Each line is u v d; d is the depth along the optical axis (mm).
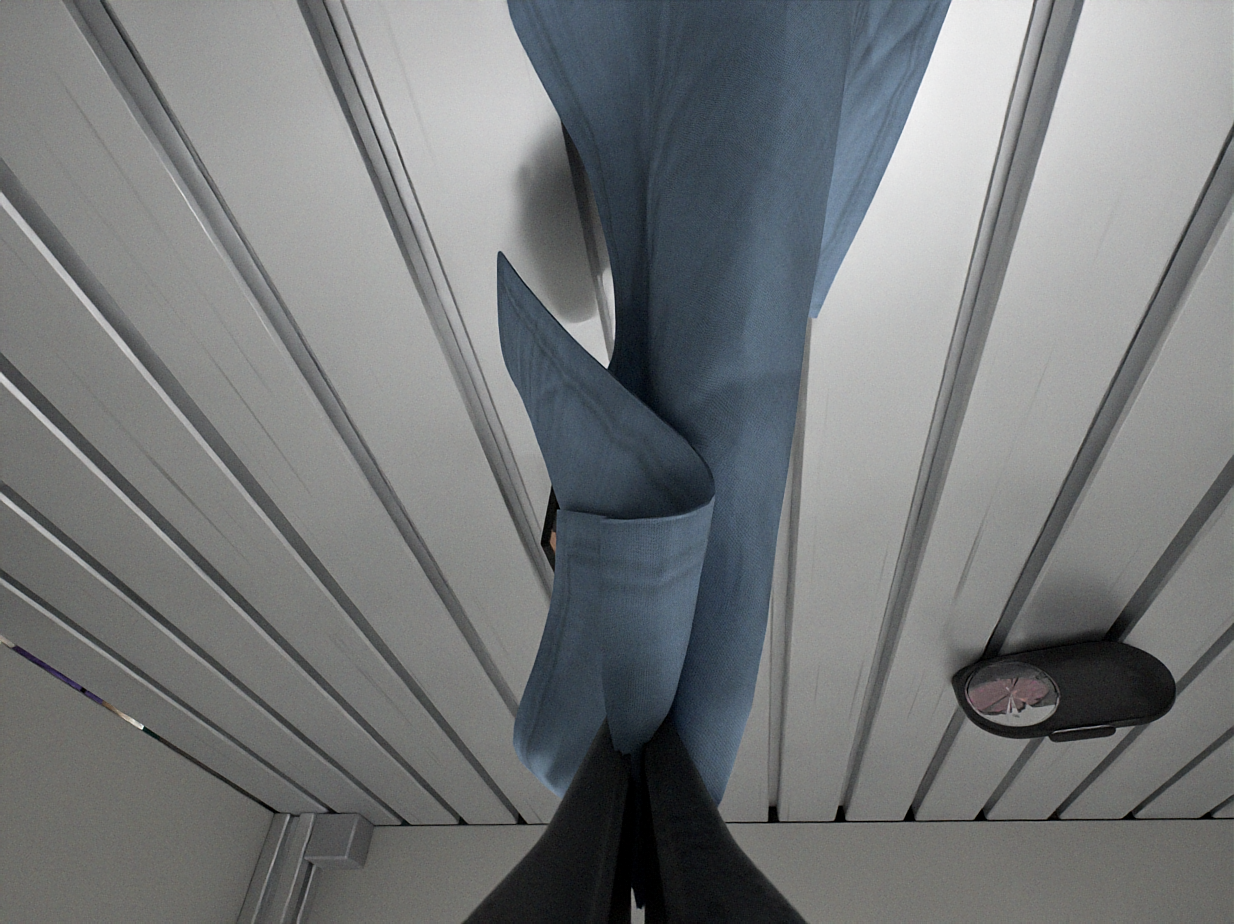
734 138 103
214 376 237
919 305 206
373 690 414
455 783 530
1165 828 522
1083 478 262
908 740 438
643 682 75
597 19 145
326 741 477
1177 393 226
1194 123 166
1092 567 297
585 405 112
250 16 157
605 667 74
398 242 198
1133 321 207
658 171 121
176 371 236
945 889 518
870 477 261
